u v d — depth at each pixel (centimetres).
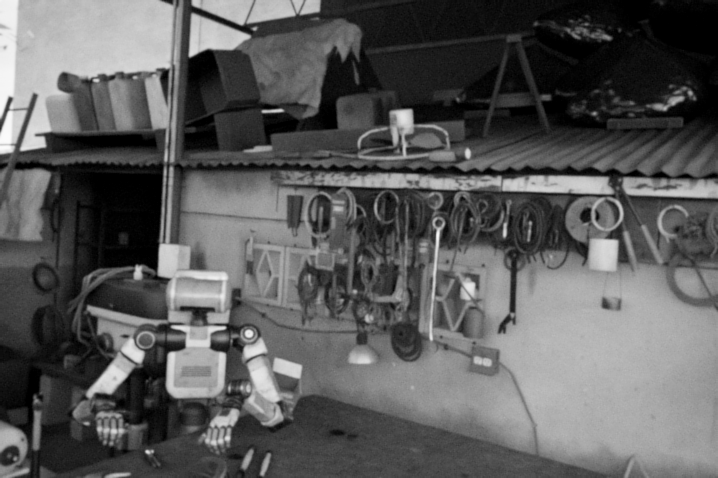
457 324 268.1
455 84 774.3
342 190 285.0
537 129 346.9
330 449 235.6
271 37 478.5
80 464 430.3
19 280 557.7
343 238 281.3
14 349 517.4
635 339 226.9
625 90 315.9
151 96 401.4
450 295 274.2
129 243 630.8
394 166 268.1
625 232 219.1
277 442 239.1
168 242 354.4
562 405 241.4
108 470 204.6
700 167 208.1
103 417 196.2
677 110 306.5
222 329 248.6
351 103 390.2
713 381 212.8
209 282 242.2
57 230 452.1
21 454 197.7
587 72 399.8
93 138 495.8
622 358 229.3
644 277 225.4
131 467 208.1
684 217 216.4
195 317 246.3
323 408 284.5
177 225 359.4
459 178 258.0
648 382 224.3
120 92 417.8
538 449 244.6
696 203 214.4
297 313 315.7
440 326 279.0
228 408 206.2
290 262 322.0
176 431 367.7
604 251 214.8
